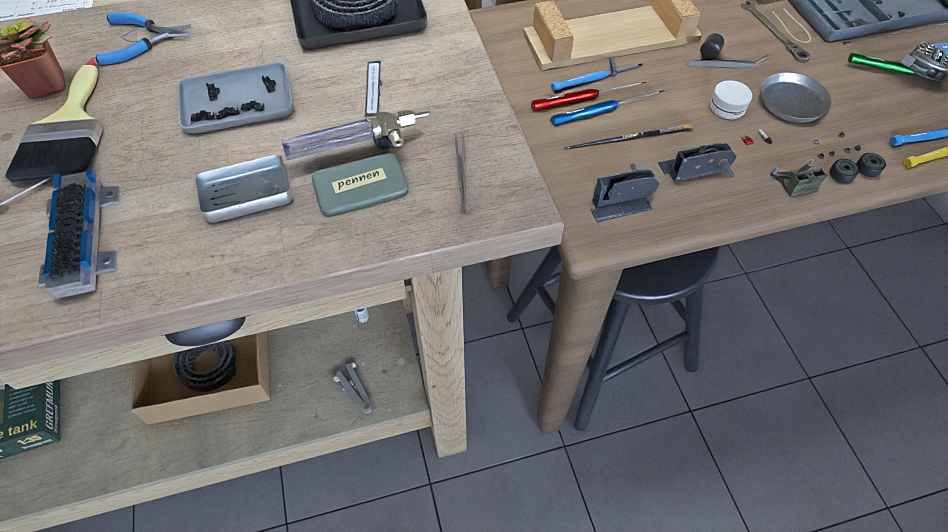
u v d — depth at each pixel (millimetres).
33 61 745
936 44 996
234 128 757
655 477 1374
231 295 631
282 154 734
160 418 1161
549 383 1225
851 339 1557
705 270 1128
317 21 864
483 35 1011
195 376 1210
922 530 1316
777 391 1482
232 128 757
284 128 757
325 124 761
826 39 1000
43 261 652
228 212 672
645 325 1576
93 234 653
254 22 868
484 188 707
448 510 1335
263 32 856
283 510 1334
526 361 1522
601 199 805
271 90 784
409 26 843
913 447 1411
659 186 841
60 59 824
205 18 872
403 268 668
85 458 1136
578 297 913
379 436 1249
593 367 1285
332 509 1335
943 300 1618
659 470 1382
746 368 1514
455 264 688
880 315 1594
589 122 905
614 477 1373
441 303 862
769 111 919
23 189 705
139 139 747
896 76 961
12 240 667
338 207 680
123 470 1125
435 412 1173
